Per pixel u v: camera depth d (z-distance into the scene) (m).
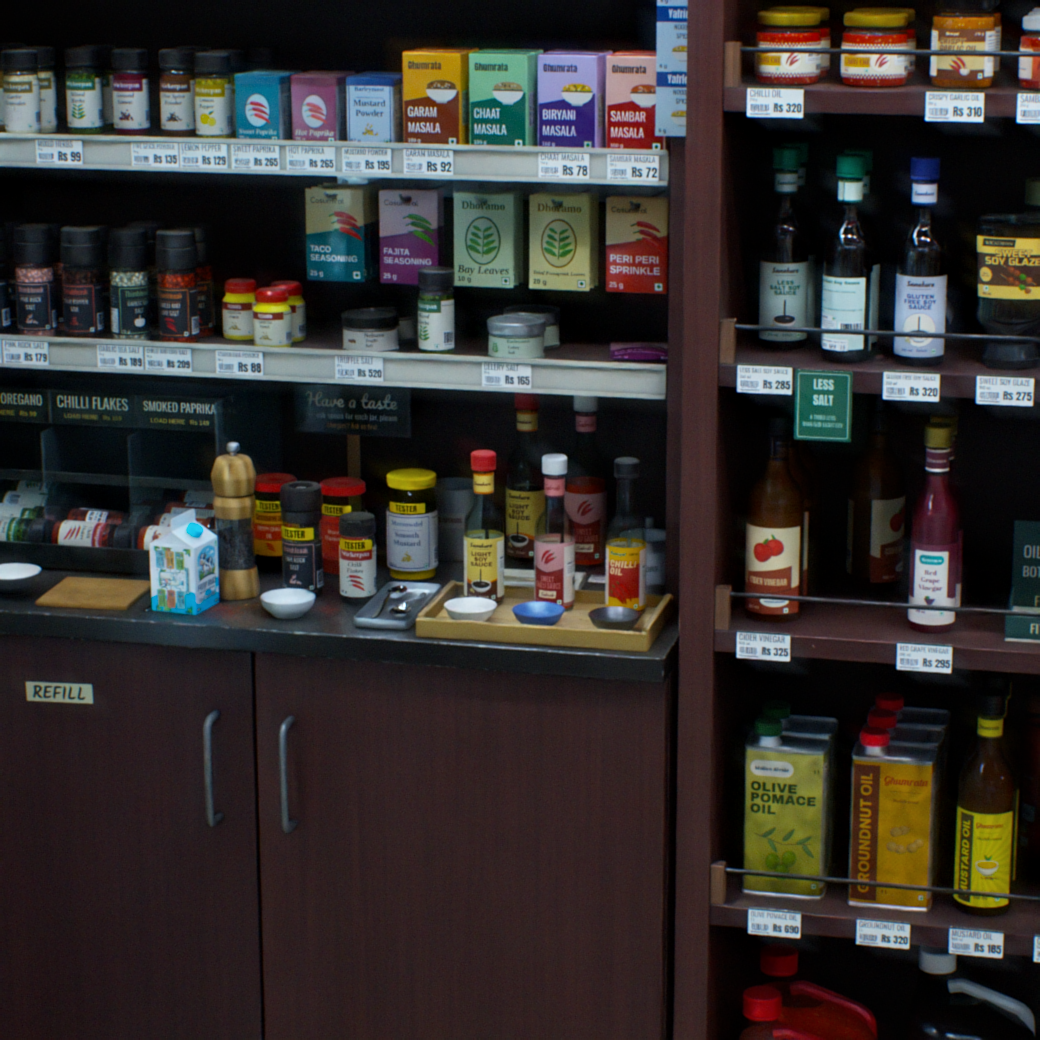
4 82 3.239
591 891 3.096
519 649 3.024
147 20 3.415
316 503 3.194
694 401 2.936
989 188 3.199
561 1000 3.140
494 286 3.207
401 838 3.141
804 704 3.414
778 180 2.970
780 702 3.149
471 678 3.070
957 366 2.905
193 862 3.219
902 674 3.372
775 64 2.869
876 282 2.970
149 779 3.207
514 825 3.101
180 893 3.234
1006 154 3.184
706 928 3.084
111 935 3.273
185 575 3.145
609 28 3.268
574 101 3.064
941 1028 3.262
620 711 3.033
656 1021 3.115
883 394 2.880
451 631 3.055
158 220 3.477
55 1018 3.322
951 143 3.197
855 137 3.224
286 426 3.502
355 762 3.133
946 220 3.221
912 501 3.315
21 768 3.248
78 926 3.281
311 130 3.154
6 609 3.182
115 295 3.269
